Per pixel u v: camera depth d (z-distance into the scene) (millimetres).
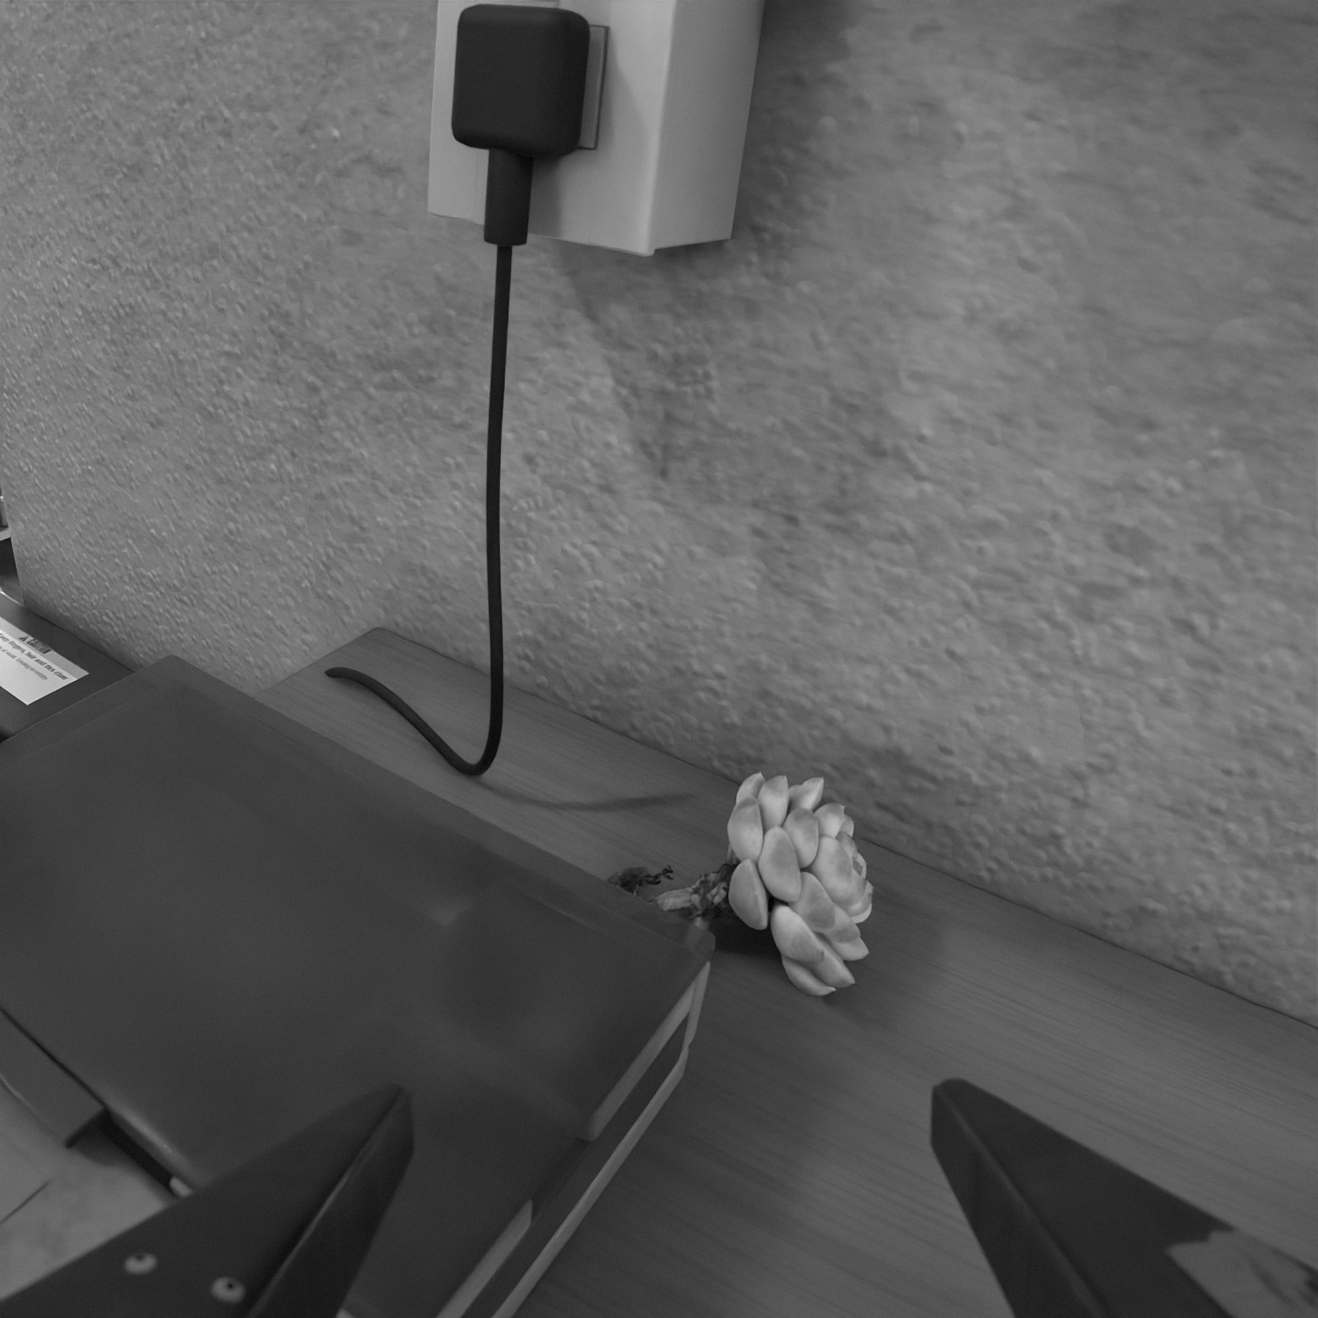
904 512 285
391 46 299
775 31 244
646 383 308
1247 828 270
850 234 259
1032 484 263
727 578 323
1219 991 291
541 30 206
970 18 221
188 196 369
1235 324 222
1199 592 252
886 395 273
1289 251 209
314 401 380
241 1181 105
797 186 260
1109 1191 101
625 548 337
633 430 317
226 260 373
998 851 315
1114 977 292
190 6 330
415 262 330
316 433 387
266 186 348
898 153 244
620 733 373
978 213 241
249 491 421
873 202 252
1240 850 274
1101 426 248
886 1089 250
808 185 258
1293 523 233
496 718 303
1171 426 239
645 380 307
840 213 257
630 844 319
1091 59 212
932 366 263
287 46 317
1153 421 241
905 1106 246
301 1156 113
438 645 401
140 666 529
